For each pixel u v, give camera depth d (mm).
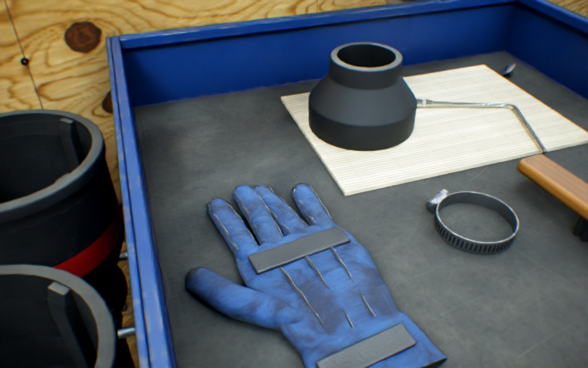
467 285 374
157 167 493
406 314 339
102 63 573
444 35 683
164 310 357
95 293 288
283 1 693
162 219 432
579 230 414
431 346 322
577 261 394
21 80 527
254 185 470
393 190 465
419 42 676
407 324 332
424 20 658
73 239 397
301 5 716
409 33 662
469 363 322
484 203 445
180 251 401
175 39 556
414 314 353
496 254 400
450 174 485
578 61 615
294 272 362
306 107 582
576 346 333
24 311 321
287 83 645
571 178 426
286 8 702
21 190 495
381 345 315
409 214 438
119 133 384
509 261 394
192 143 528
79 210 392
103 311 278
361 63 541
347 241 386
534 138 522
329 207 445
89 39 551
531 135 529
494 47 723
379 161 495
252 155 510
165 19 596
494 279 379
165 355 230
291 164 498
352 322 333
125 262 740
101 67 575
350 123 491
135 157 358
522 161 449
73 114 453
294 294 347
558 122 557
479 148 514
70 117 449
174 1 592
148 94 593
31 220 364
